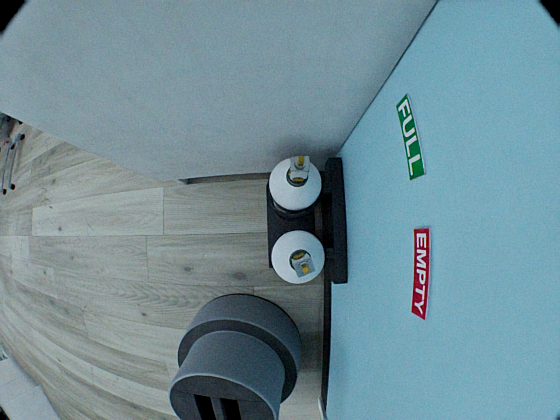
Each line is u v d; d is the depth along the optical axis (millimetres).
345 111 326
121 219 798
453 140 139
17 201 811
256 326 581
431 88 150
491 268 104
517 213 80
